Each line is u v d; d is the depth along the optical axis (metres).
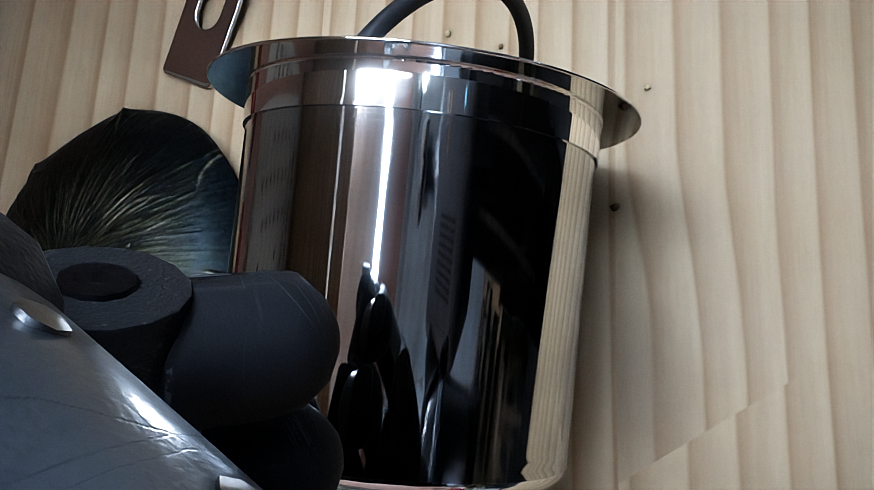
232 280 0.077
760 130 0.174
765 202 0.170
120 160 0.250
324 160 0.131
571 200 0.142
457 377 0.127
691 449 0.165
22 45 0.315
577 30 0.201
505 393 0.131
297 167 0.133
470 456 0.127
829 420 0.155
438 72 0.128
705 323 0.170
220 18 0.260
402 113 0.128
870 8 0.169
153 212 0.236
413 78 0.128
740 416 0.162
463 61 0.127
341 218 0.128
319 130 0.132
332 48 0.128
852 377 0.155
